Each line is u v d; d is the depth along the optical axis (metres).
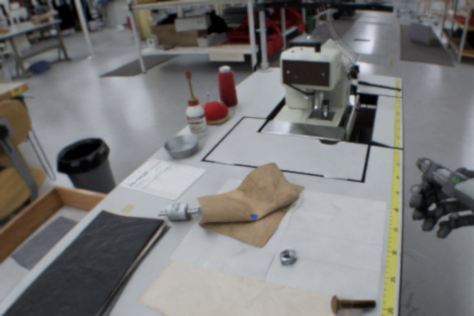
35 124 2.897
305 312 0.381
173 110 2.920
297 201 0.547
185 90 3.370
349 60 0.813
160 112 2.898
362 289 0.405
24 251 0.809
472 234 1.581
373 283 0.412
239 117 0.829
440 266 1.424
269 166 0.546
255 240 0.470
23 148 2.472
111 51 5.625
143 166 0.646
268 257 0.450
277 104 0.896
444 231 0.363
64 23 7.586
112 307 0.380
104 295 0.380
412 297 1.299
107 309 0.375
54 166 2.190
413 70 3.919
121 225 0.486
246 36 3.864
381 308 0.384
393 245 0.466
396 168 0.628
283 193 0.521
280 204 0.517
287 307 0.387
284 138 0.730
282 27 4.346
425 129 2.534
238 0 3.190
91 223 0.490
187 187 0.584
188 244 0.470
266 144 0.709
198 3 3.299
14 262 0.792
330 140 0.729
